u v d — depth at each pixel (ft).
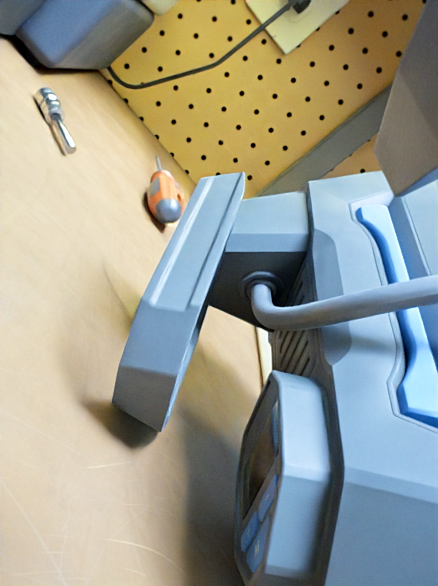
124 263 1.057
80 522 0.525
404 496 0.475
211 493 0.763
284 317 0.662
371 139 2.222
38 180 0.975
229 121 2.211
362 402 0.542
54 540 0.485
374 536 0.476
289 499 0.501
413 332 0.606
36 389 0.600
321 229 0.750
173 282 0.639
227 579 0.661
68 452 0.576
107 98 1.961
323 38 2.107
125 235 1.167
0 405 0.539
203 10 2.083
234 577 0.676
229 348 1.249
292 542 0.499
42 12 1.355
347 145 2.175
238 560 0.584
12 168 0.918
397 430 0.517
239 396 1.102
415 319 0.619
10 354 0.602
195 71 2.029
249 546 0.568
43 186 0.976
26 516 0.477
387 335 0.604
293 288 0.796
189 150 2.250
